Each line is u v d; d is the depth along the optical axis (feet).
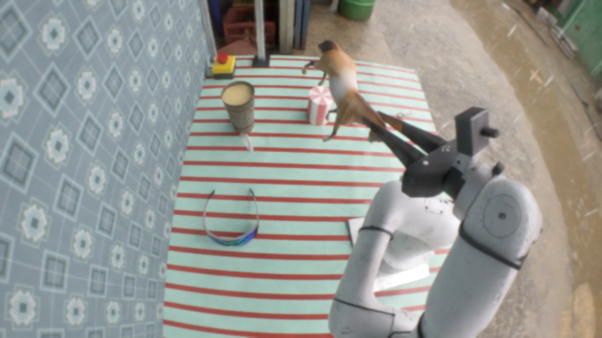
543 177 5.515
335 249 2.084
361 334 1.040
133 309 1.352
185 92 2.273
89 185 1.033
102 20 0.916
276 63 2.950
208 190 2.260
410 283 1.963
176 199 2.212
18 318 0.469
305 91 2.767
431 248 1.365
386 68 3.013
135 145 1.486
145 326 1.465
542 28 11.592
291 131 2.539
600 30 7.596
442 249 2.086
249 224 2.149
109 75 1.102
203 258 2.012
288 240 2.106
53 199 0.770
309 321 1.835
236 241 1.958
